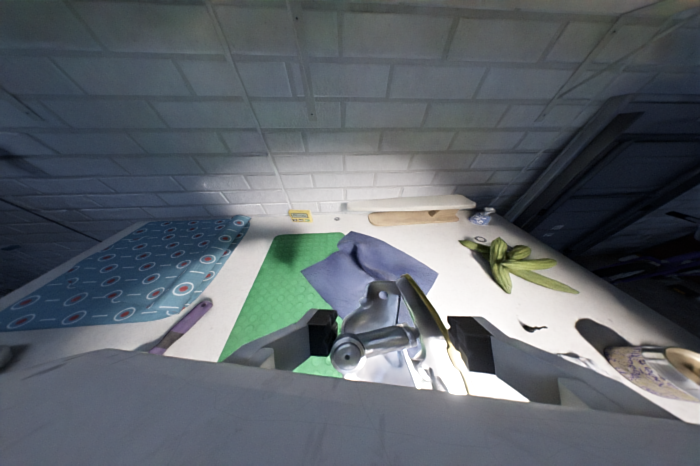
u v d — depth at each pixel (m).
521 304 0.366
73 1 0.261
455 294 0.386
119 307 0.352
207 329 0.322
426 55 0.340
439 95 0.397
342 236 0.562
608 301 0.373
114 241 0.539
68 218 0.625
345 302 0.362
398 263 0.459
